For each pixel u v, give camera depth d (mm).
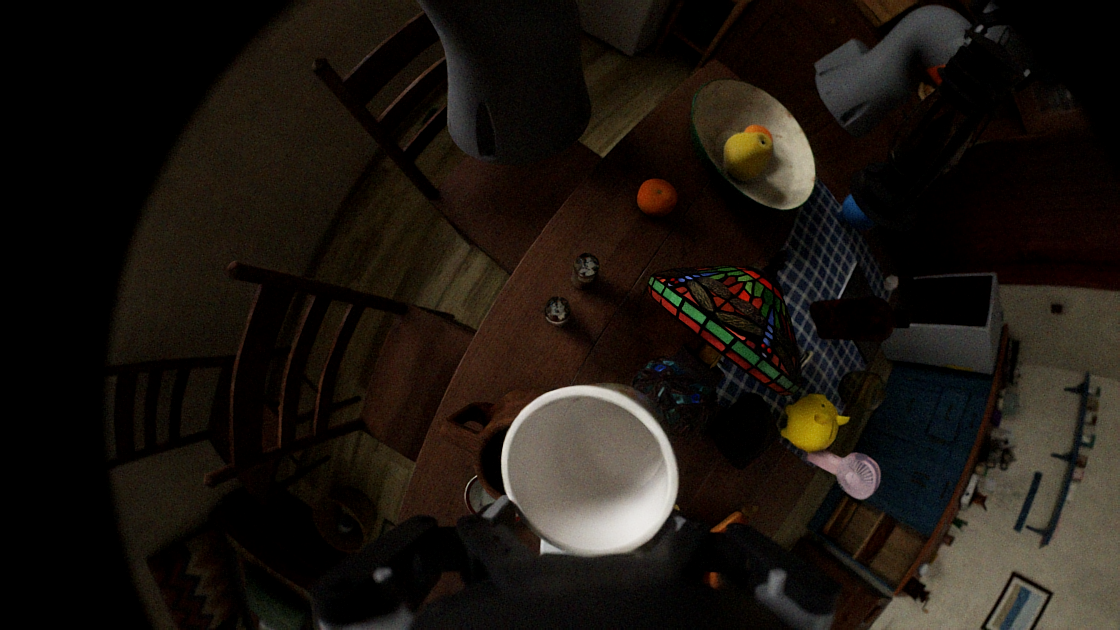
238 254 309
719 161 399
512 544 69
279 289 209
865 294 574
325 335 779
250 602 387
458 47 122
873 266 579
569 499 166
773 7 377
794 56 546
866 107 368
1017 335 1011
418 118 657
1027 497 835
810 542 1917
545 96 225
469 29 102
